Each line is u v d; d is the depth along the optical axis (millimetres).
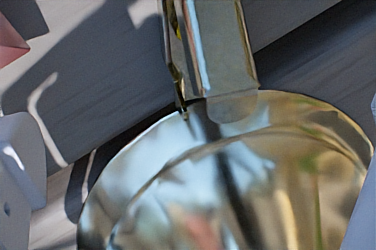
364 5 168
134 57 155
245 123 162
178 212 160
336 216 164
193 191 160
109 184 166
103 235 168
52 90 155
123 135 176
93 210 169
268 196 158
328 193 164
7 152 111
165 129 163
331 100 171
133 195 163
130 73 157
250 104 135
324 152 167
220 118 136
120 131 164
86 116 160
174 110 173
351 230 81
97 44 152
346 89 171
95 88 157
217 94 133
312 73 167
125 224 165
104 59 154
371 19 165
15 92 154
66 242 175
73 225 173
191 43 134
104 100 159
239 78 133
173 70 153
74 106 158
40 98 155
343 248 80
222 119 136
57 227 172
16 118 115
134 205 164
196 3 133
